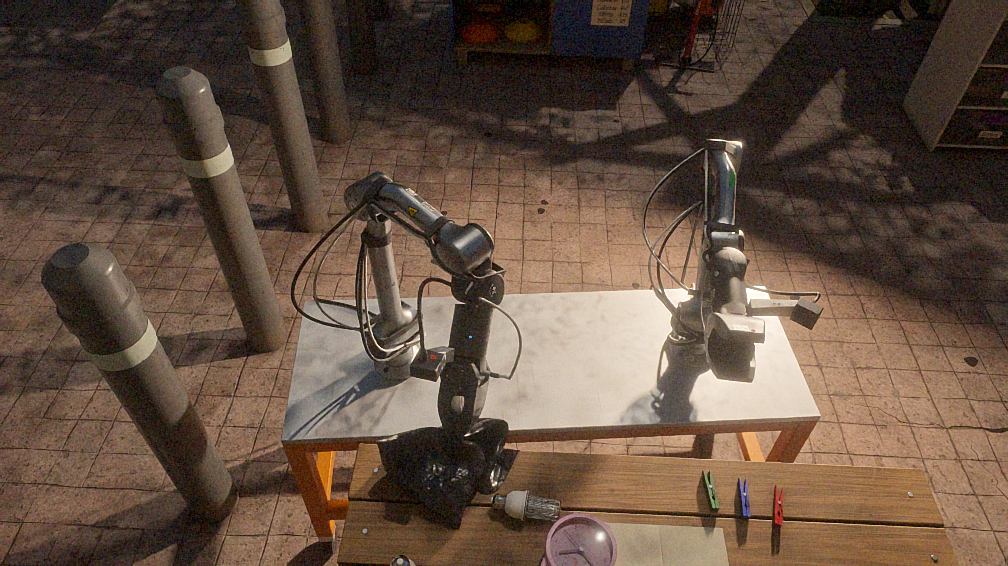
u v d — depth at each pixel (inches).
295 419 57.97
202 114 66.13
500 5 145.00
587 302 67.49
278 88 87.27
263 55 83.98
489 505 47.83
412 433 47.63
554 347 63.67
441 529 46.43
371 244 51.46
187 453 64.29
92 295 48.64
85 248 48.94
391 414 58.49
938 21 154.27
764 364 62.85
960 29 113.99
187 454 64.37
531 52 134.70
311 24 103.99
